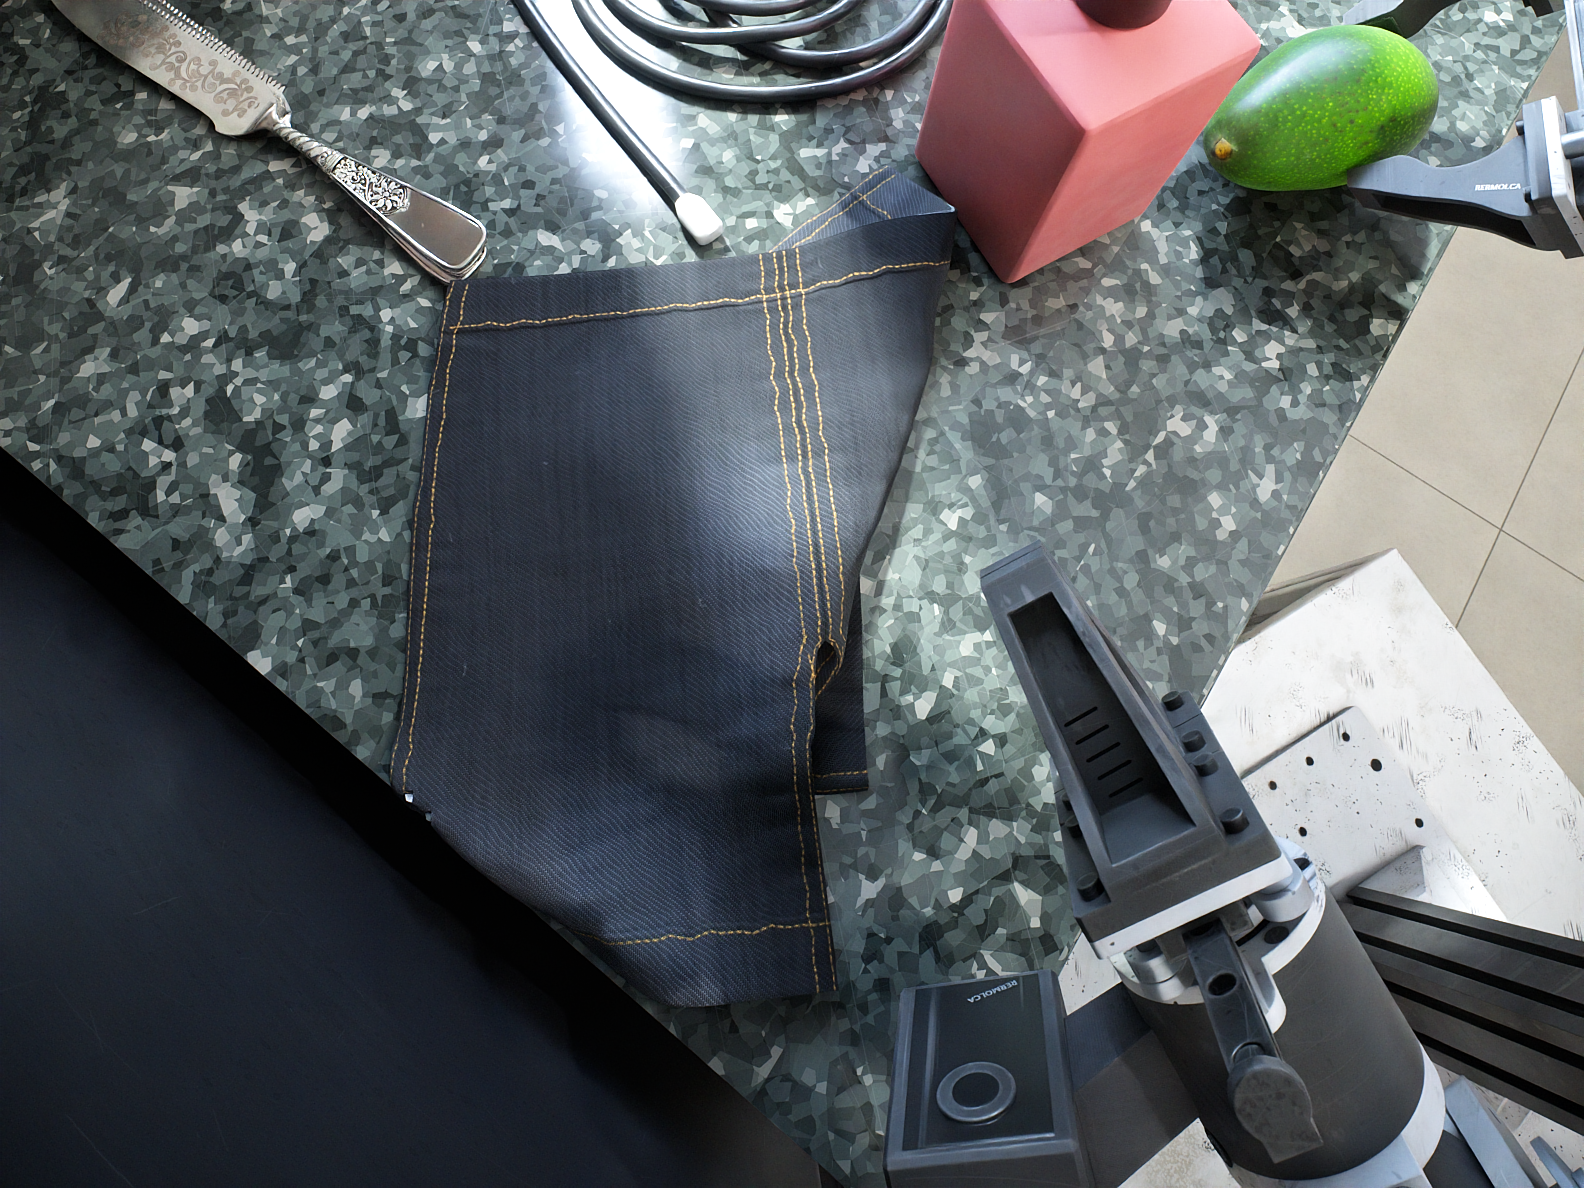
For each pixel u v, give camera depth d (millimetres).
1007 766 389
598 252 464
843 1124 346
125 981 221
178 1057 212
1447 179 406
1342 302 464
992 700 397
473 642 396
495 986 361
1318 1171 236
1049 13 360
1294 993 238
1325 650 831
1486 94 509
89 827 266
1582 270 1497
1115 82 351
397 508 419
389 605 404
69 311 446
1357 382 450
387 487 422
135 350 440
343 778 449
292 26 504
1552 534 1351
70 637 372
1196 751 271
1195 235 475
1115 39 354
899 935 367
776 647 385
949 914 370
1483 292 1480
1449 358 1440
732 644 387
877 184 477
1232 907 227
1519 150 390
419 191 457
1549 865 778
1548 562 1337
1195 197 482
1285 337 457
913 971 363
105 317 446
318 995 271
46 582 406
